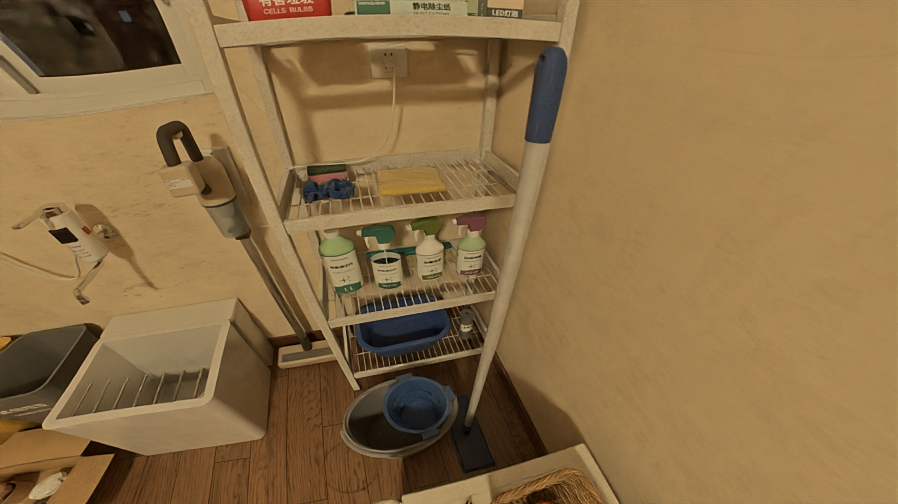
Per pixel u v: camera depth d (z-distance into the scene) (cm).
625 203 48.4
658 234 43.5
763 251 29.7
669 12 31.7
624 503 59.3
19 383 87.1
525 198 35.0
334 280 90.5
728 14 26.3
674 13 31.2
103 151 64.0
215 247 92.7
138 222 79.5
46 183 64.5
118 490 85.1
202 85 65.9
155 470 90.8
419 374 126.7
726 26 26.8
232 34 35.9
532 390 99.0
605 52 43.3
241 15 52.2
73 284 86.3
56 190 66.3
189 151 60.9
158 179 73.2
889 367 21.5
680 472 44.3
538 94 26.8
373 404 103.8
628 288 51.6
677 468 44.9
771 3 23.2
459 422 108.8
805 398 27.2
